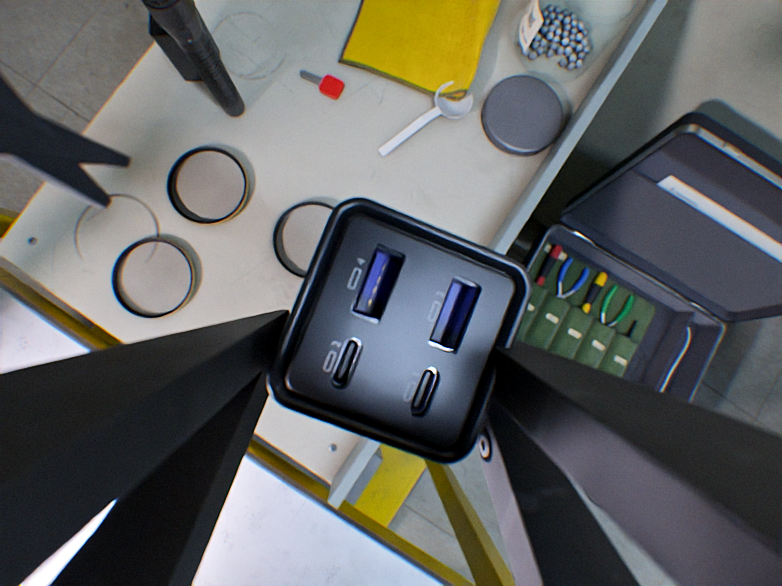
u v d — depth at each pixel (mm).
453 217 452
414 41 459
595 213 818
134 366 51
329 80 448
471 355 75
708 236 717
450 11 464
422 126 457
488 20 450
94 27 1369
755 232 668
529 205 406
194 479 64
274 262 438
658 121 724
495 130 446
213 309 431
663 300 914
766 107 584
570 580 57
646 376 909
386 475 1112
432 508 1327
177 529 58
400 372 73
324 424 430
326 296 72
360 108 455
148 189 436
